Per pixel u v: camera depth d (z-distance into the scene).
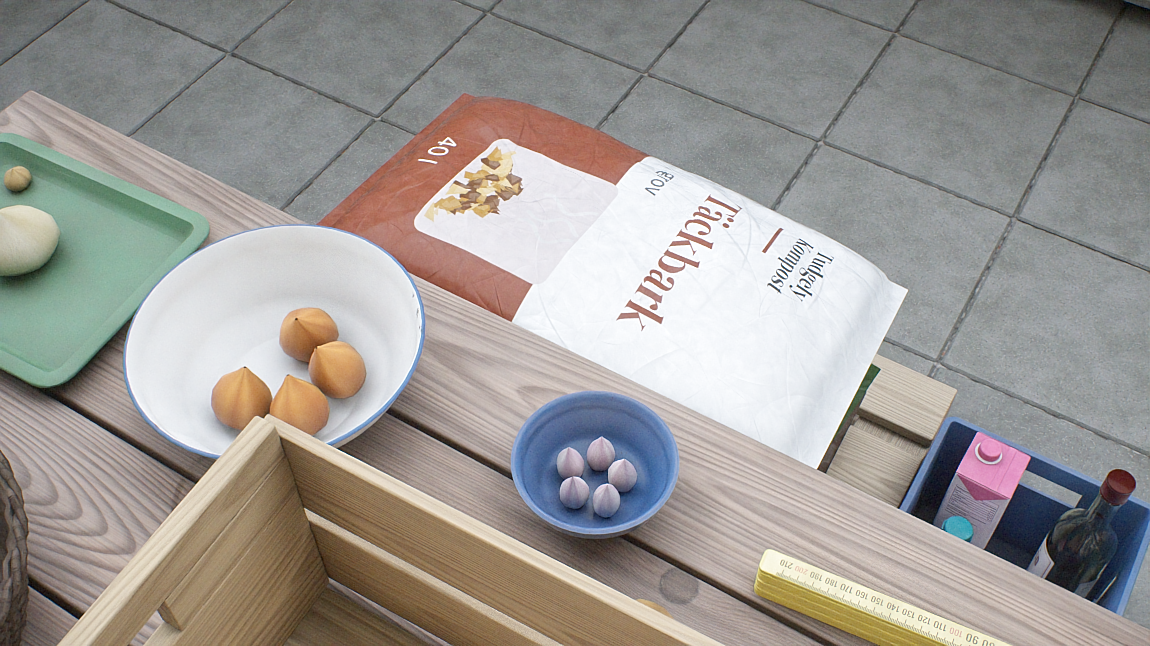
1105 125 2.181
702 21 2.368
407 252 1.333
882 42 2.327
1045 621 0.784
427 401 0.893
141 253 0.979
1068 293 1.942
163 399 0.849
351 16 2.384
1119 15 2.385
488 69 2.283
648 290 1.318
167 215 0.988
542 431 0.838
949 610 0.790
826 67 2.282
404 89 2.252
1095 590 1.602
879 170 2.114
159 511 0.838
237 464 0.638
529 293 1.305
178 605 0.635
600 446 0.824
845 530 0.826
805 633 0.789
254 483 0.657
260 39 2.342
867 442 1.606
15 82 2.270
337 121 2.198
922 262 1.984
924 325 1.903
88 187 1.016
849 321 1.370
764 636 0.779
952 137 2.165
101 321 0.936
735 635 0.780
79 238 0.989
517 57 2.304
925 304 1.929
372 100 2.232
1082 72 2.272
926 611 0.789
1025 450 1.524
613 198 1.417
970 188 2.087
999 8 2.391
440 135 1.478
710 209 1.425
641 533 0.826
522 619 0.672
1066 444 1.766
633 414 0.840
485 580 0.660
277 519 0.696
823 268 1.402
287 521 0.708
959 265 1.979
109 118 2.206
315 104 2.226
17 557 0.702
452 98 2.233
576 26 2.360
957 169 2.115
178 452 0.867
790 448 1.249
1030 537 1.625
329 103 2.228
